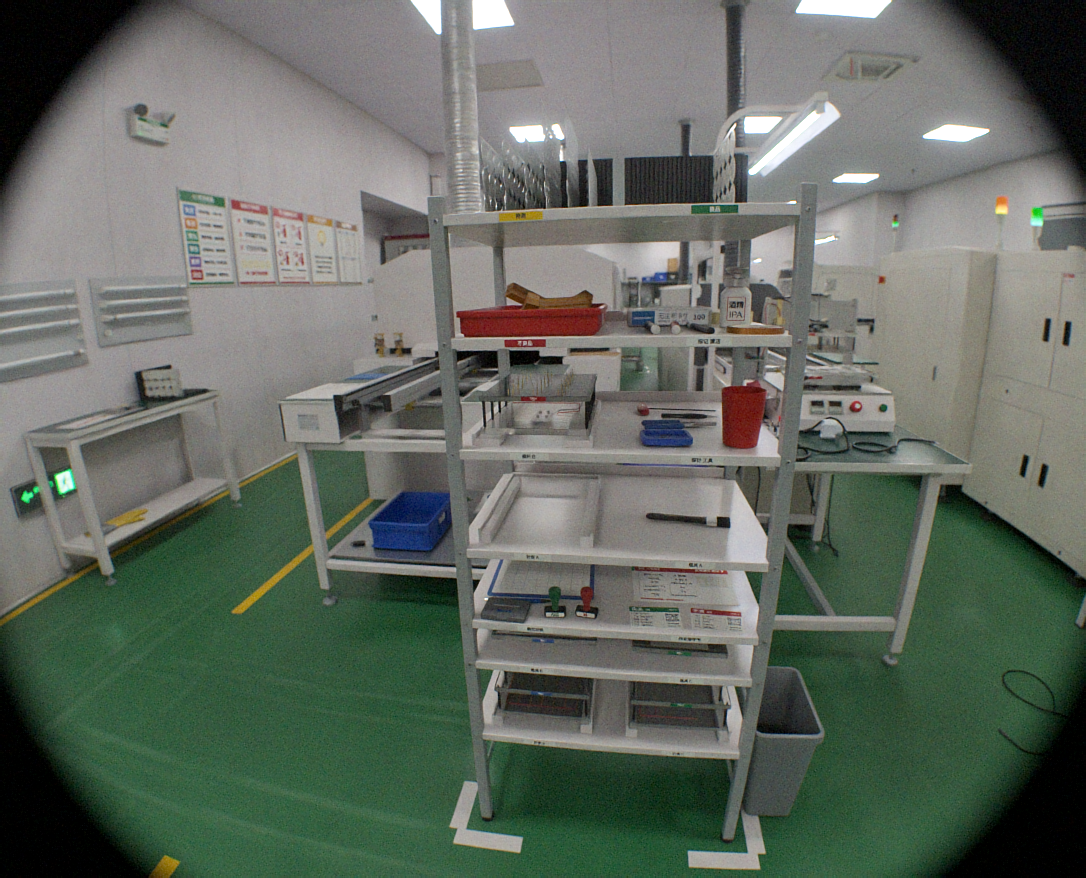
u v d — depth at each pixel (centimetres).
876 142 625.5
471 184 278.0
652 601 106.9
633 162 111.7
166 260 288.8
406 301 292.1
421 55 392.9
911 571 153.6
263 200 373.4
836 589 210.9
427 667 174.2
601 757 136.9
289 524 288.3
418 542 210.3
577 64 422.9
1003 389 247.7
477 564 200.7
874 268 503.0
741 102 326.6
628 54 402.9
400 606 209.8
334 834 113.7
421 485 292.4
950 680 153.2
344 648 183.8
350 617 202.5
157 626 192.8
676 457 87.2
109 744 132.9
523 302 106.0
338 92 456.6
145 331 276.0
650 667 102.0
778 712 129.4
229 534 275.8
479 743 111.4
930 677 155.9
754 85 462.4
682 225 88.5
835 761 129.4
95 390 246.5
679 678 99.1
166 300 284.8
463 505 95.7
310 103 421.5
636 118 571.4
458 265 282.3
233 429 353.8
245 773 129.4
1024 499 229.8
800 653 174.0
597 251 1930.7
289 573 235.7
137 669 167.2
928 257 294.0
